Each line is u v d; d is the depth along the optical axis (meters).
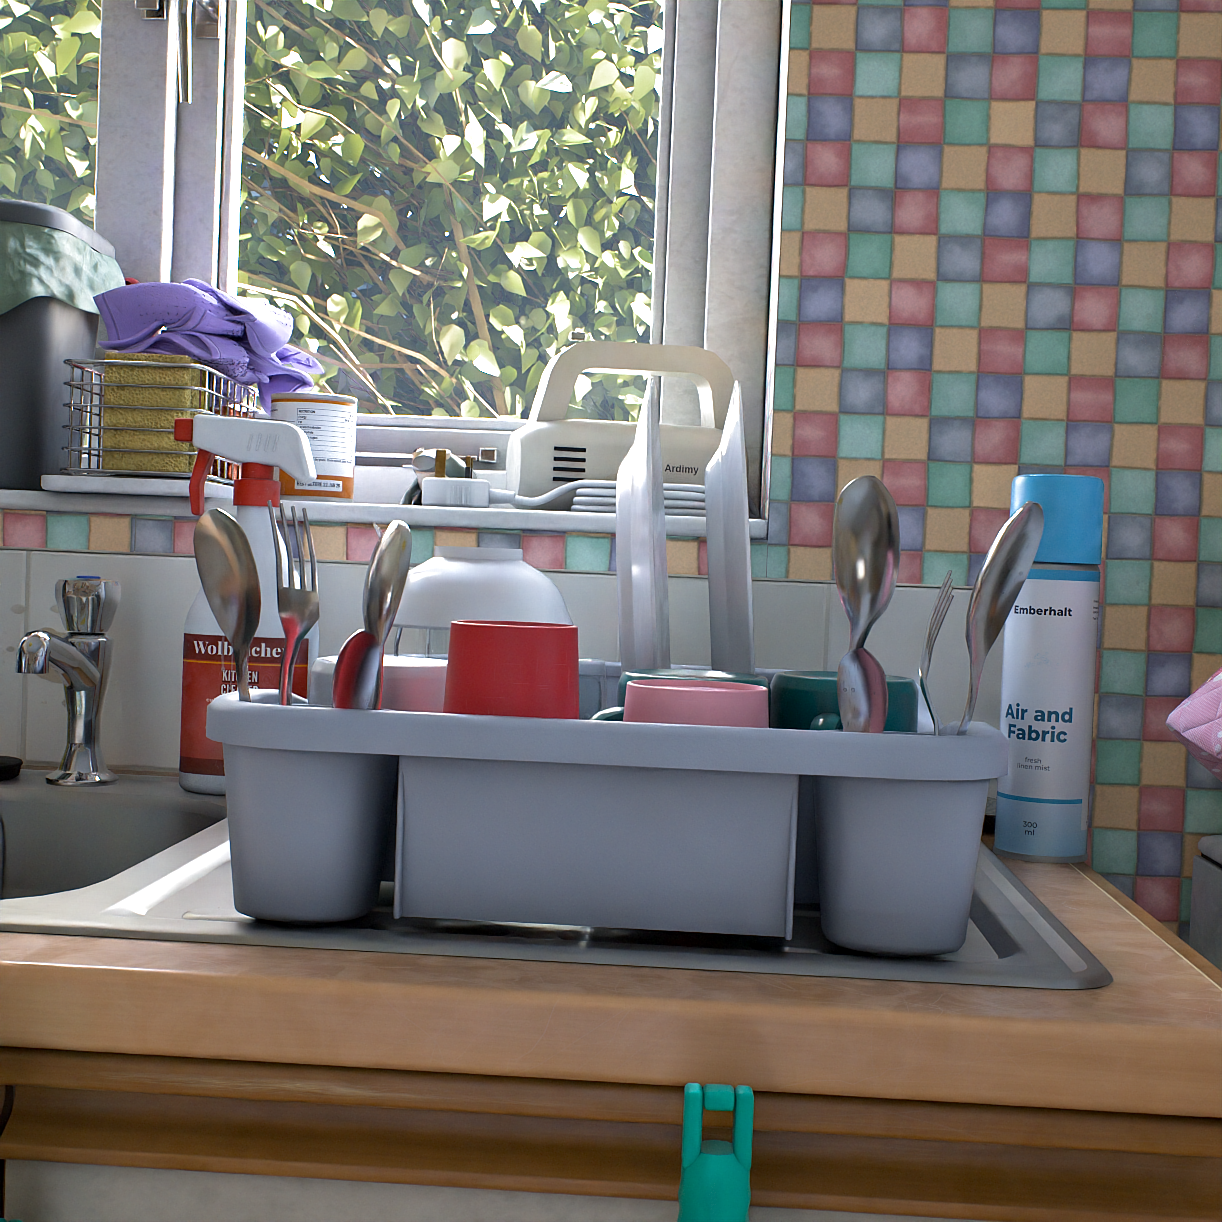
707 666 1.181
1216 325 1.239
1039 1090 0.666
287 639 0.824
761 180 1.469
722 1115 0.684
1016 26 1.241
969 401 1.251
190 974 0.688
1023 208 1.245
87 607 1.180
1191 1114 0.664
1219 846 1.146
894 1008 0.677
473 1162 0.698
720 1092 0.611
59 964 0.693
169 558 1.285
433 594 1.013
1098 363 1.244
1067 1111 0.678
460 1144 0.705
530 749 0.735
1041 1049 0.665
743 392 1.475
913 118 1.248
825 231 1.254
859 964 0.731
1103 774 1.253
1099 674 1.251
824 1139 0.701
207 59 1.525
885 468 1.256
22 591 1.292
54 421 1.345
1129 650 1.249
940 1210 0.682
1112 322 1.243
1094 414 1.246
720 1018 0.672
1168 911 1.253
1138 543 1.246
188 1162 0.700
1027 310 1.246
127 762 1.291
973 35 1.243
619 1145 0.704
